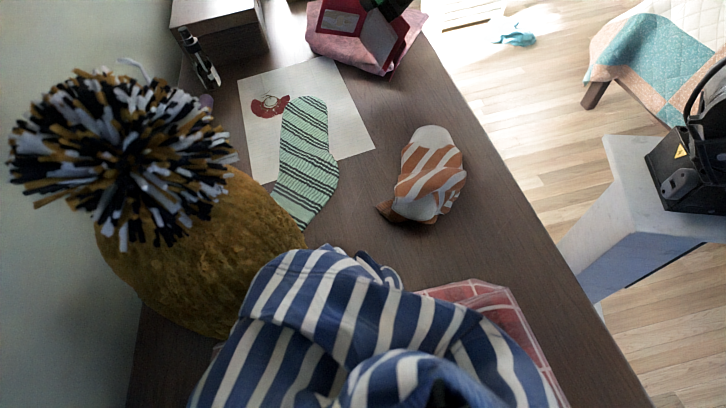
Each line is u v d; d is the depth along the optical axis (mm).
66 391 298
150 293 272
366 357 190
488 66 1856
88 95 190
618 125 1522
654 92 1233
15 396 257
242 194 271
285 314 211
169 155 197
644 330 1053
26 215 299
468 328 227
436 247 378
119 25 520
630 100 1599
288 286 234
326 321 201
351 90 549
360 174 448
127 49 526
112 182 182
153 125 205
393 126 492
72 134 190
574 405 283
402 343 204
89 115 194
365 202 422
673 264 1155
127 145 188
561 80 1729
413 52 588
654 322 1063
